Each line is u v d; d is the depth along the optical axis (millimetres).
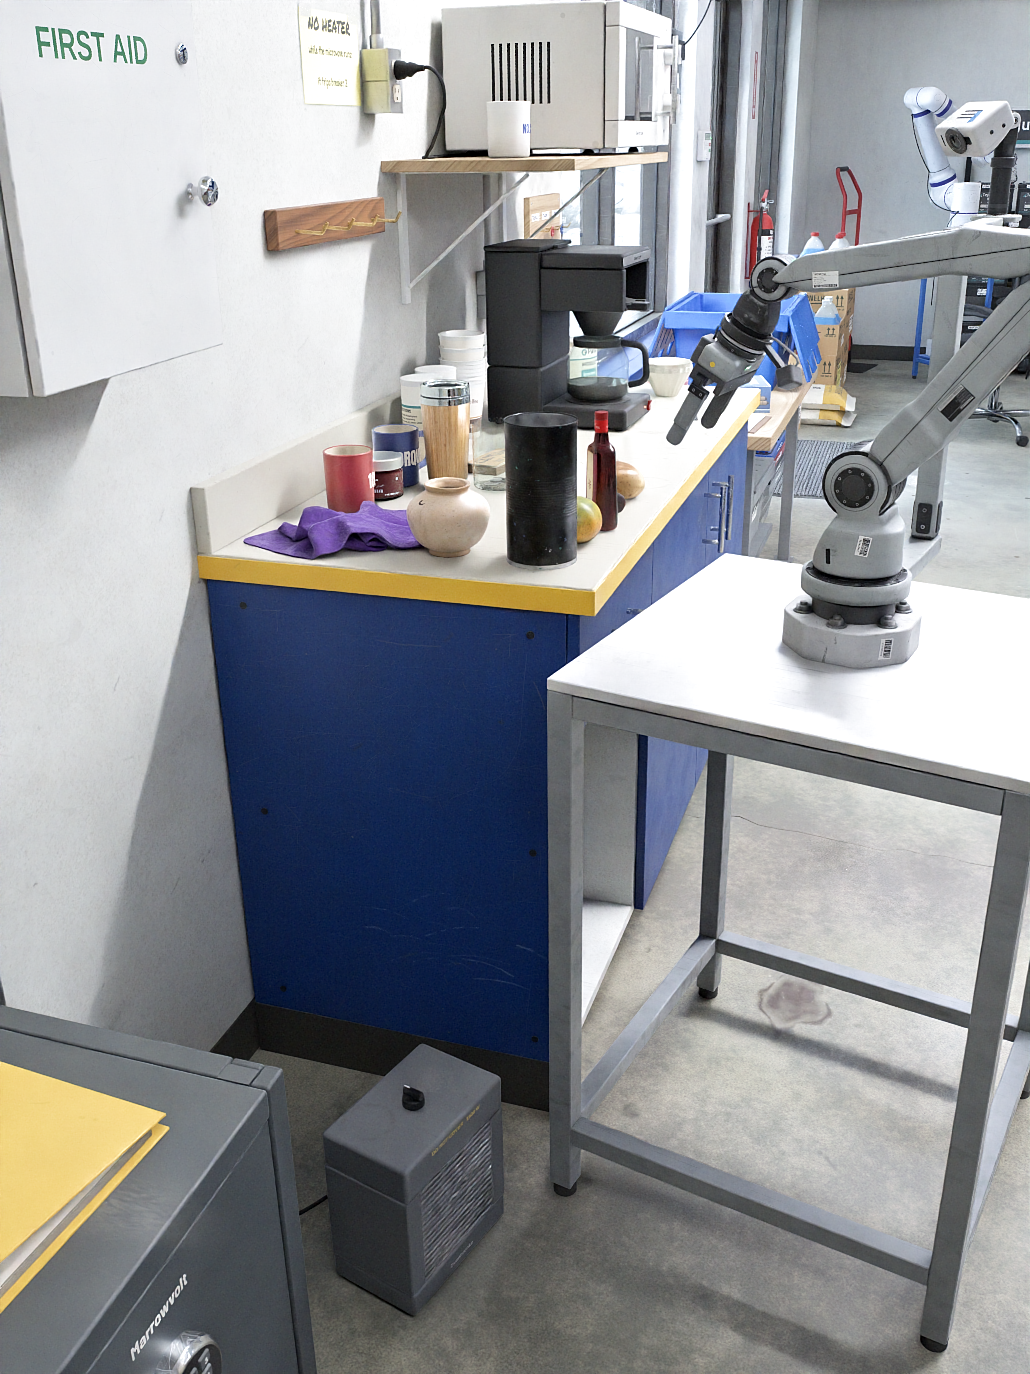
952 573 4565
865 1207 1881
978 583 4460
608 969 2434
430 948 2031
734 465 2914
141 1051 1344
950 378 1465
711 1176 1762
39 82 1236
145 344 1451
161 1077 1306
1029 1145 1990
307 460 2127
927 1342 1650
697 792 3081
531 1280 1771
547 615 1747
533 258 2520
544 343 2602
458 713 1850
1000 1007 1429
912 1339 1671
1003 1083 1922
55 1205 1097
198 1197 1174
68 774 1647
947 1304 1611
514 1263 1799
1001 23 7850
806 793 3067
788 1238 1831
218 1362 1202
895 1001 2141
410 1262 1669
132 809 1795
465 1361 1654
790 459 4570
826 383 7195
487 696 1824
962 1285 1749
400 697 1871
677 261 5091
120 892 1788
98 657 1681
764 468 4419
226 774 2036
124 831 1782
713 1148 1998
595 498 1928
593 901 2436
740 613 1795
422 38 2433
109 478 1661
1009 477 5810
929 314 8617
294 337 2089
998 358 1431
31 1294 1058
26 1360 999
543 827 1878
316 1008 2158
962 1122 1507
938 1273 1601
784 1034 2249
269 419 2042
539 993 1997
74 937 1697
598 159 2351
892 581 1599
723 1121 2053
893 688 1547
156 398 1741
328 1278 1779
